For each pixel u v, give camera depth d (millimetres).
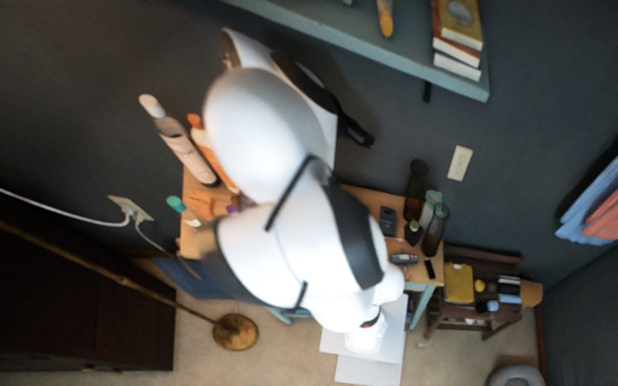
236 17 495
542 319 1948
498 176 884
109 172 805
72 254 624
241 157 198
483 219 1097
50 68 556
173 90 604
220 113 181
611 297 1375
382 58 444
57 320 809
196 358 1288
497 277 1338
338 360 1499
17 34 505
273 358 1400
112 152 743
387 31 428
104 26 499
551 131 739
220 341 1309
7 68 553
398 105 656
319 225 218
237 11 488
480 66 476
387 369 1589
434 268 949
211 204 722
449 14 429
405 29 452
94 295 916
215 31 512
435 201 793
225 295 1305
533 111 684
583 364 1575
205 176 698
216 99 179
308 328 1474
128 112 645
